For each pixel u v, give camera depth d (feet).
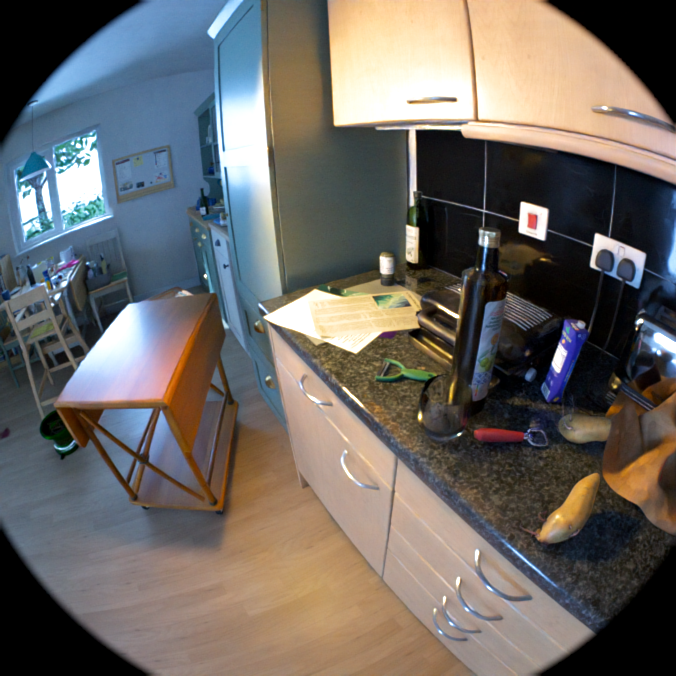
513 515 1.347
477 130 1.703
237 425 6.107
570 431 1.602
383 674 2.392
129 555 3.606
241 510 4.552
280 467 5.281
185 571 3.565
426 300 2.565
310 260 3.659
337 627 3.010
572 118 1.198
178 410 3.287
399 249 4.216
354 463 2.679
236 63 2.993
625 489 1.229
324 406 2.842
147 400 3.036
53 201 8.000
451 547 1.770
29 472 4.505
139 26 3.677
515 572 1.295
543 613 1.126
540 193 2.483
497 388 2.145
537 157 2.354
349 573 3.689
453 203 3.403
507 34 1.206
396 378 2.274
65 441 5.058
